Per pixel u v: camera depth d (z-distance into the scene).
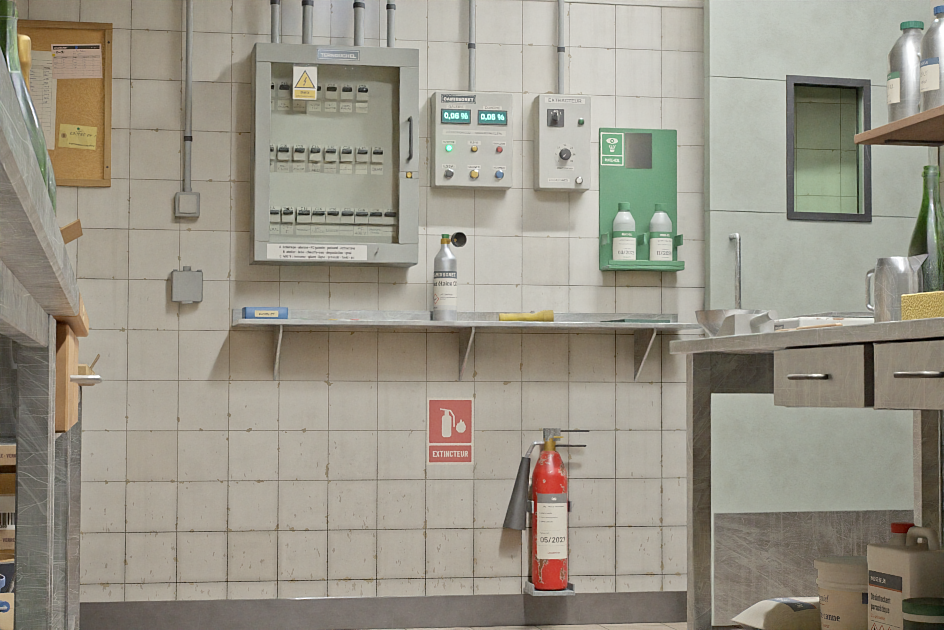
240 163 5.699
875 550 3.507
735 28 5.821
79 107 5.603
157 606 5.589
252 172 5.602
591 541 5.862
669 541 5.911
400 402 5.763
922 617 3.245
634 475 5.898
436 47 5.834
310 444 5.703
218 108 5.693
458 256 5.818
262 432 5.677
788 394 3.490
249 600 5.643
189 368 5.642
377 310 5.750
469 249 5.826
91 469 5.573
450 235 5.816
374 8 5.801
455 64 5.843
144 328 5.622
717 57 5.799
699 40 6.003
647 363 5.922
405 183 5.615
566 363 5.871
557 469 5.715
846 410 5.880
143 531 5.595
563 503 5.717
